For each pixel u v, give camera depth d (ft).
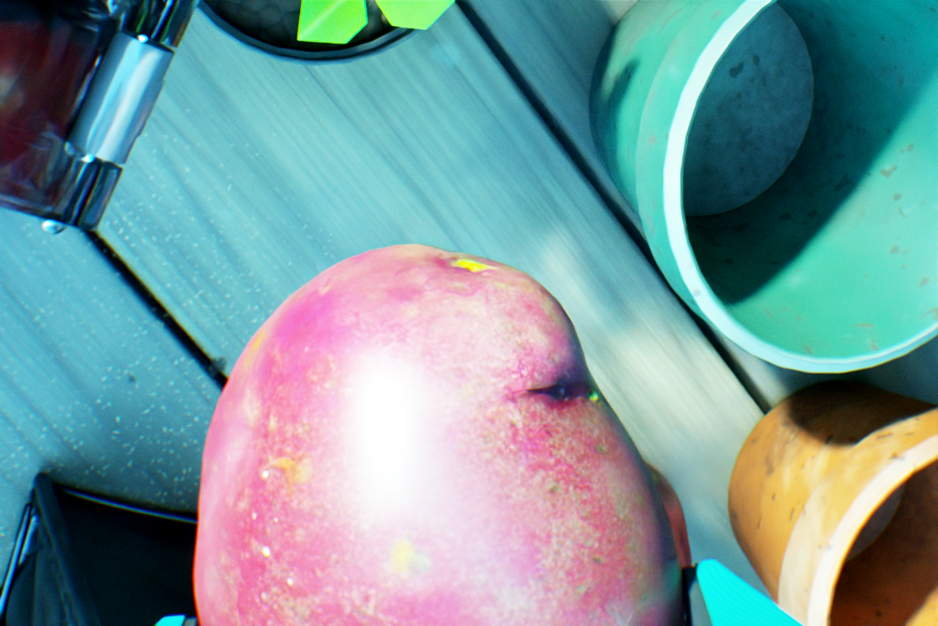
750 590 0.756
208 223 1.687
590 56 1.826
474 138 1.786
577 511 0.713
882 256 1.736
